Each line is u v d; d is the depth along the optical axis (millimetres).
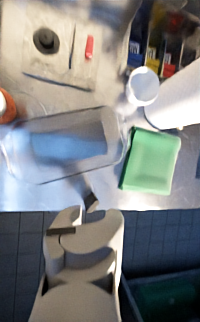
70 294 81
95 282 96
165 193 410
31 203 325
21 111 303
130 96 316
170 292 1288
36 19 286
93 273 101
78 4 309
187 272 1485
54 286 97
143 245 1500
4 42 284
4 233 1137
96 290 87
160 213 1521
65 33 302
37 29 286
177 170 424
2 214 1121
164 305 1265
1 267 1154
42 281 102
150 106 350
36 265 1226
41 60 295
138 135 360
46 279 107
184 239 1643
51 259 97
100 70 339
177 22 291
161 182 400
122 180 368
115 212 191
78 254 103
